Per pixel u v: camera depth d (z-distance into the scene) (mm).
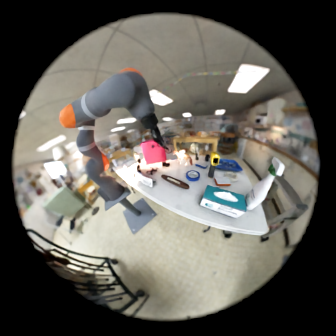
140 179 539
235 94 719
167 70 468
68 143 1181
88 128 213
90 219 655
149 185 463
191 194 345
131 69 62
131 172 591
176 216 799
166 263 286
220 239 371
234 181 321
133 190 1290
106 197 463
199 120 4309
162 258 338
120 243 451
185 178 475
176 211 290
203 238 457
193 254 331
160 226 697
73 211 506
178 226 666
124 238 524
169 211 888
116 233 566
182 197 341
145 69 393
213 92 988
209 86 784
